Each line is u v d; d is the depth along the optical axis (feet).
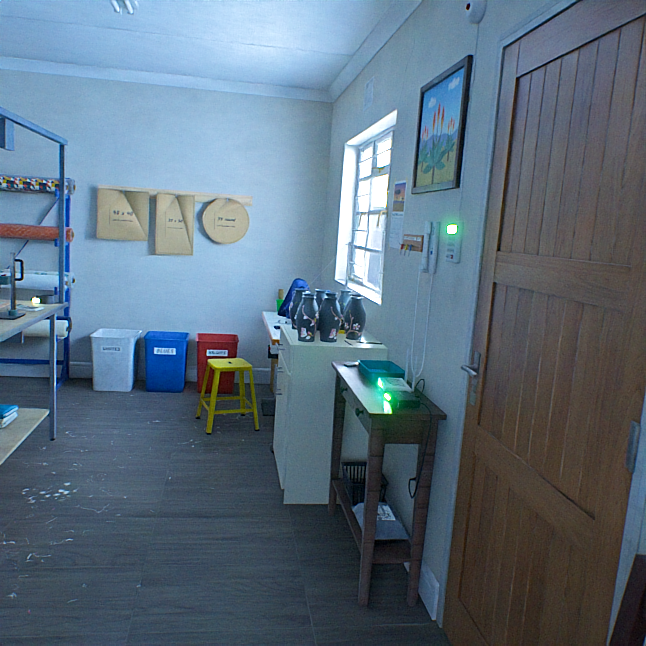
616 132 4.647
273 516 10.235
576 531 4.877
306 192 18.008
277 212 17.980
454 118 7.877
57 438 13.041
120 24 12.630
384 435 7.562
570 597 4.967
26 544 8.860
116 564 8.515
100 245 17.413
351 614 7.772
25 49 15.167
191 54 14.556
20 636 6.959
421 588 8.234
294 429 10.530
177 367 16.902
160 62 15.517
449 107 8.078
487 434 6.574
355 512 8.808
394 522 8.345
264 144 17.619
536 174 5.834
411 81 9.971
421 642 7.331
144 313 17.893
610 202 4.681
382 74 11.960
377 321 11.468
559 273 5.299
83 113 16.796
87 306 17.629
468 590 6.947
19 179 15.832
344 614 7.762
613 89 4.710
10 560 8.432
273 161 17.731
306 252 18.291
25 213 16.991
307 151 17.824
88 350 17.831
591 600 4.642
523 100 6.165
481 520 6.692
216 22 12.073
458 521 7.247
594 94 4.953
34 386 16.715
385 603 8.052
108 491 10.728
